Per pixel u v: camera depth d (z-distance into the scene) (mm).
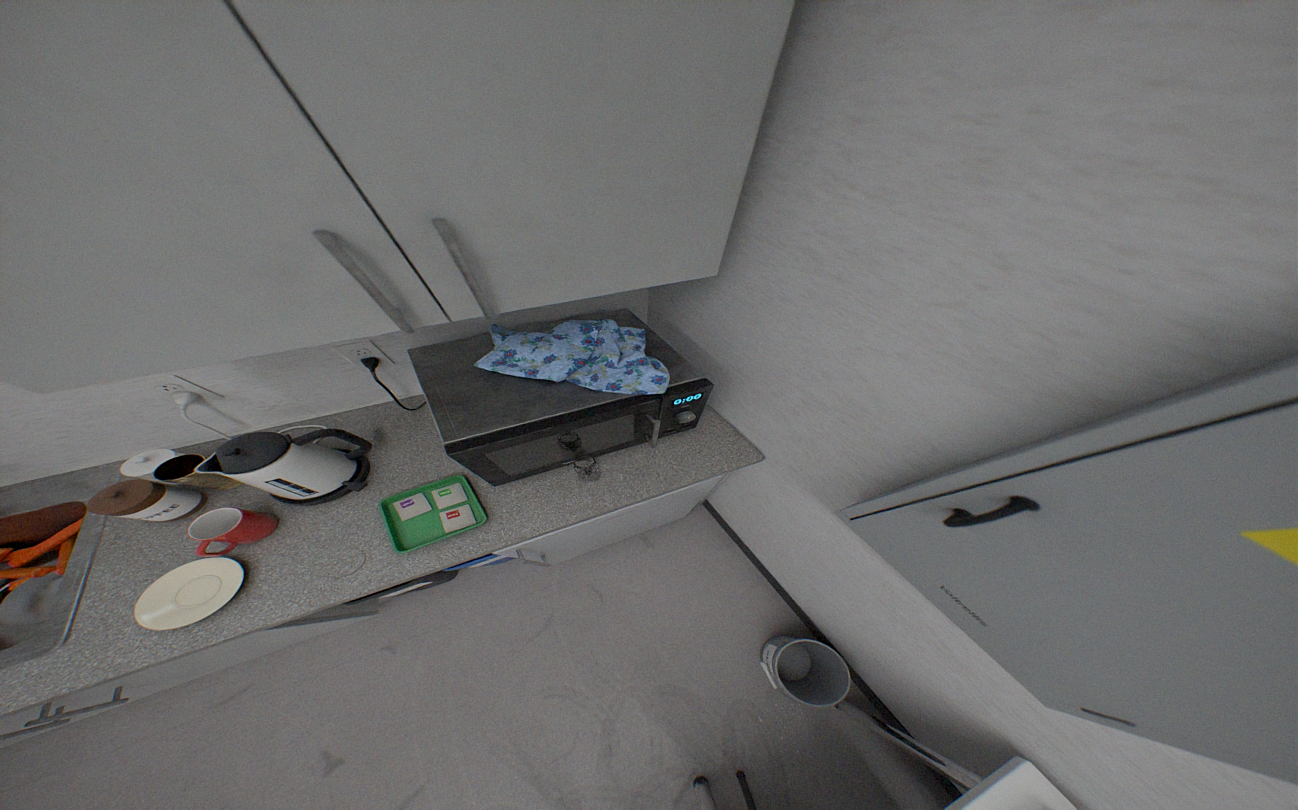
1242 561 253
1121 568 317
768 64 375
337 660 1278
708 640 1345
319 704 1197
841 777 1111
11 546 880
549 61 314
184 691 1211
